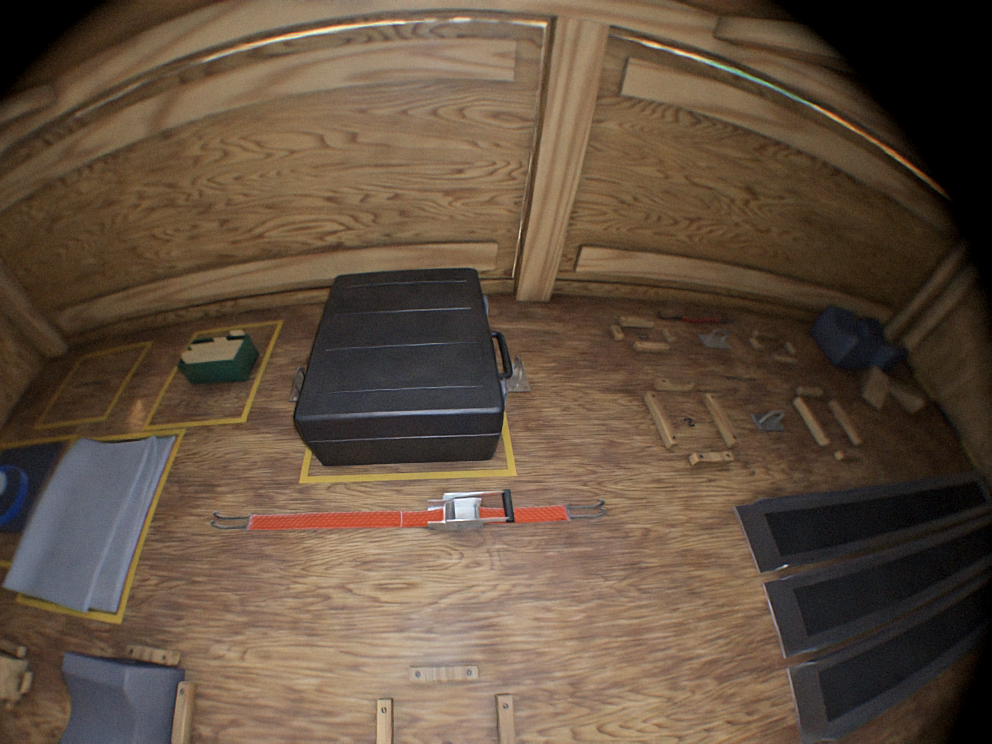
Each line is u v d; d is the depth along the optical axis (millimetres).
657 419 575
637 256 689
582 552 466
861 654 339
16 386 687
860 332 682
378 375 474
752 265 683
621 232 659
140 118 383
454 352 496
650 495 509
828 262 624
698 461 520
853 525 450
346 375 477
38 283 613
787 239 601
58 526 480
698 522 481
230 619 425
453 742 350
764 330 754
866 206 464
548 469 538
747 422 584
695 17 264
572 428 580
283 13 289
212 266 692
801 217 545
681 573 442
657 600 425
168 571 458
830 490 498
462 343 506
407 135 504
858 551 431
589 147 512
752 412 598
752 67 303
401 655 404
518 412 600
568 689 376
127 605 428
